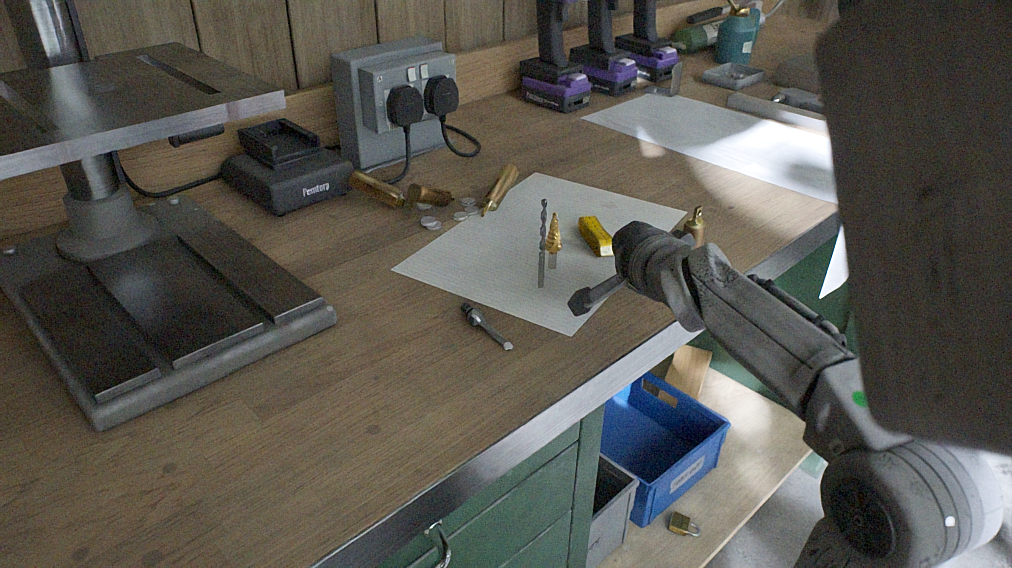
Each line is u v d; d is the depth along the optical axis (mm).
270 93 623
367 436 608
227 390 655
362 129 1037
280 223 931
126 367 625
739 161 1118
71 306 703
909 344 190
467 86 1328
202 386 655
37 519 531
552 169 1086
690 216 959
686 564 1376
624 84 1379
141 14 921
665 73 1461
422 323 747
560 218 948
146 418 623
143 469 574
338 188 980
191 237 823
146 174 984
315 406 639
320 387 661
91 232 794
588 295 689
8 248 806
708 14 1642
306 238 898
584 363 694
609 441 1644
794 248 916
